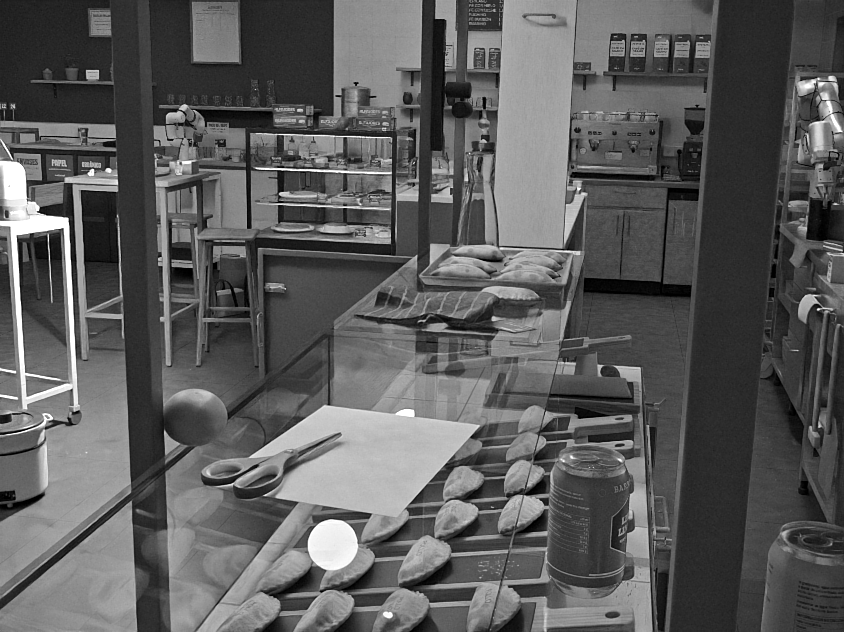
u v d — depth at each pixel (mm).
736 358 447
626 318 7337
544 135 4221
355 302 4536
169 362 5850
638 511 1792
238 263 7423
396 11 8623
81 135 8898
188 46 9018
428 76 2630
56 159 8947
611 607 1231
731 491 459
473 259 2237
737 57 421
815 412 3789
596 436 2111
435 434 1243
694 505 464
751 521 3940
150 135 1089
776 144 425
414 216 6605
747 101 424
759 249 435
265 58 8913
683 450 461
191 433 1153
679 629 477
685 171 8114
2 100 9449
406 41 8659
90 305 7373
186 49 9027
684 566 471
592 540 833
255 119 9042
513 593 1265
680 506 466
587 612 1229
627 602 1474
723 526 463
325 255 4495
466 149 8753
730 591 469
